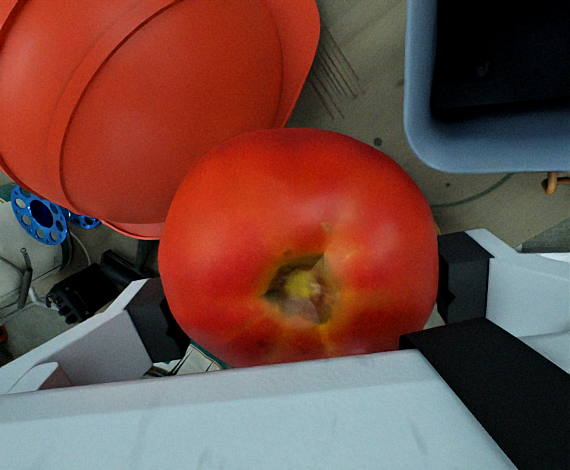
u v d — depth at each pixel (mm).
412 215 59
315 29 273
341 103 312
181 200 62
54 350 65
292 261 59
